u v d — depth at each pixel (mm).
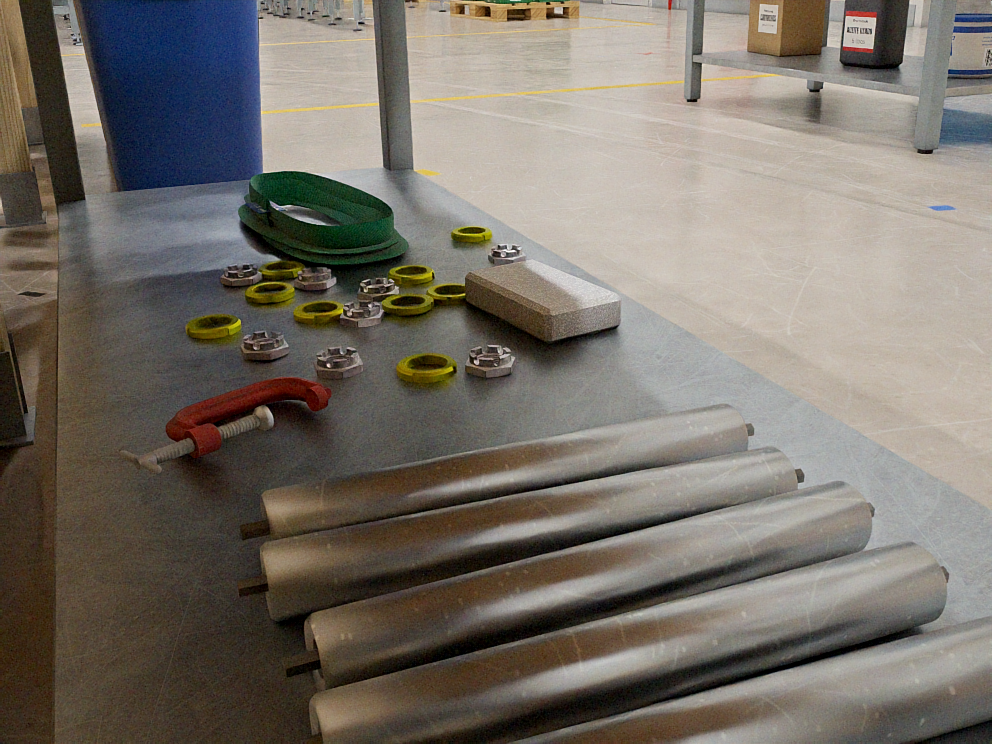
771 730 496
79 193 1835
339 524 709
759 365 1526
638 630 560
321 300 1270
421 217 1659
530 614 602
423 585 607
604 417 933
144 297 1299
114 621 662
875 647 545
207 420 927
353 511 712
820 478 817
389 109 1983
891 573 609
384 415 949
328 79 5207
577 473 767
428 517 675
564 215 2418
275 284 1306
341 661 562
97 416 962
